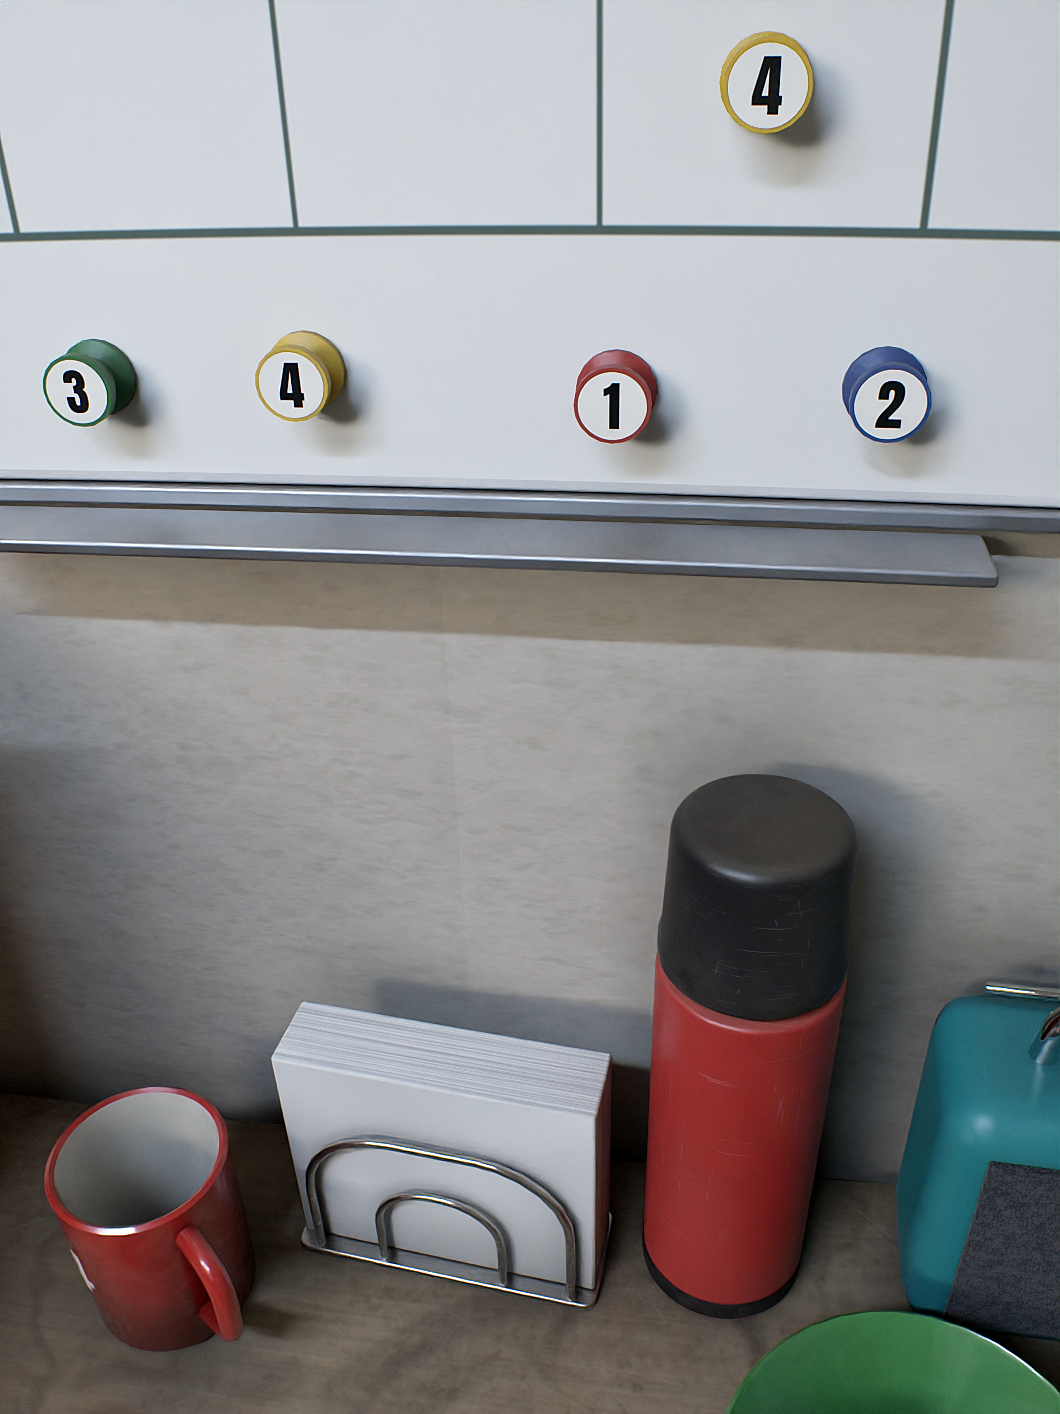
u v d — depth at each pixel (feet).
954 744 1.578
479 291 1.316
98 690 1.727
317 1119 1.769
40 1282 1.867
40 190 1.321
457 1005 1.962
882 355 1.277
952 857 1.673
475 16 1.173
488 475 1.429
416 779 1.731
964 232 1.215
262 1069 2.117
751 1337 1.769
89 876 1.927
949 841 1.660
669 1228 1.737
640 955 1.849
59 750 1.797
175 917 1.947
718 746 1.631
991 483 1.348
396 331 1.352
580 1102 1.640
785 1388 1.544
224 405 1.428
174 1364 1.750
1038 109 1.145
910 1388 1.582
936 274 1.240
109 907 1.957
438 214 1.279
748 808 1.460
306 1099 1.750
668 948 1.505
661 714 1.617
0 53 1.249
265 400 1.348
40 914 1.990
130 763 1.790
